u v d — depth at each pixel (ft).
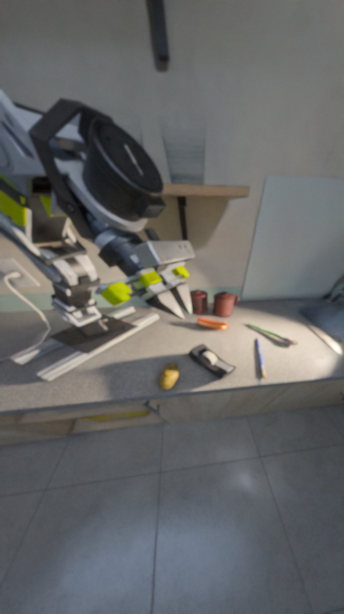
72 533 2.439
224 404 2.380
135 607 1.995
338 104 1.228
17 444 3.336
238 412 3.061
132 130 1.214
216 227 1.808
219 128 1.254
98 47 0.960
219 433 3.552
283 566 2.238
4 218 0.719
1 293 2.144
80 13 0.883
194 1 0.892
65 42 0.938
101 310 2.433
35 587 2.090
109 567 2.213
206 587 2.106
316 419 3.819
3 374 1.490
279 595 2.070
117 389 1.383
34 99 1.069
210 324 2.022
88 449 3.285
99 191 0.462
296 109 1.224
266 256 2.127
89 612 1.966
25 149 0.437
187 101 1.142
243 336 1.984
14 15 0.869
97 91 1.072
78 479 2.922
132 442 3.393
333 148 1.414
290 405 3.105
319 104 1.218
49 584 2.108
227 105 1.174
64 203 0.540
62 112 0.374
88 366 1.578
